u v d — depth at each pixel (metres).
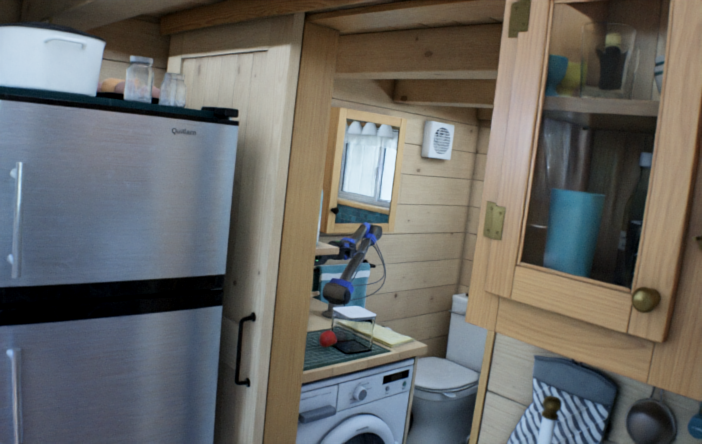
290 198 1.646
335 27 1.630
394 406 2.215
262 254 1.628
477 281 0.816
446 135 3.359
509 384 1.113
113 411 1.403
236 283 1.746
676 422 0.880
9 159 1.162
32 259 1.223
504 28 0.787
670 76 0.607
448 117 3.399
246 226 1.709
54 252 1.255
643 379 0.643
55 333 1.279
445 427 3.190
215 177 1.514
